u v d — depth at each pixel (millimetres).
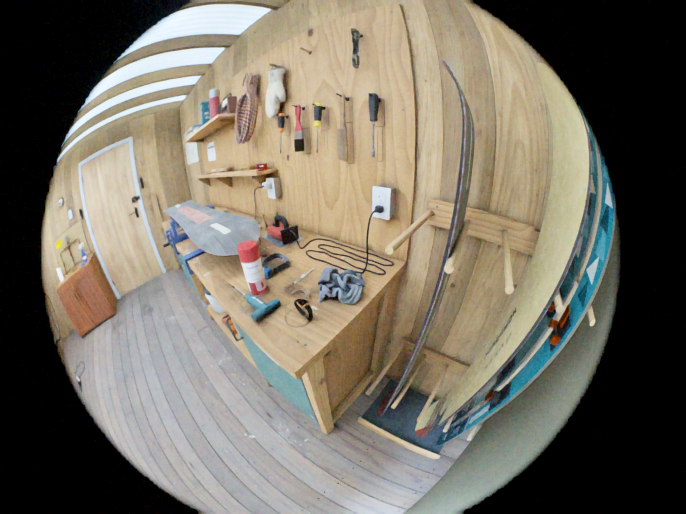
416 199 686
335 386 802
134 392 885
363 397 1113
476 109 414
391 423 901
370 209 812
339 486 597
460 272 675
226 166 1454
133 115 1404
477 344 713
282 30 624
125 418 618
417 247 760
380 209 701
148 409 811
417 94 507
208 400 1038
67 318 982
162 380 1085
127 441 416
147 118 1595
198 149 1804
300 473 673
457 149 517
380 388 1158
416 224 536
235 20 629
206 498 342
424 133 562
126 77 564
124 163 1590
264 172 1016
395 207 737
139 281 2182
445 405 719
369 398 1103
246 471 639
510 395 371
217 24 597
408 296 877
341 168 815
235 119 979
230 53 910
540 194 383
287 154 976
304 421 982
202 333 1585
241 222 888
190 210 1246
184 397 1012
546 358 277
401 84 508
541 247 358
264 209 1313
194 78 1401
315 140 833
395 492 515
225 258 905
